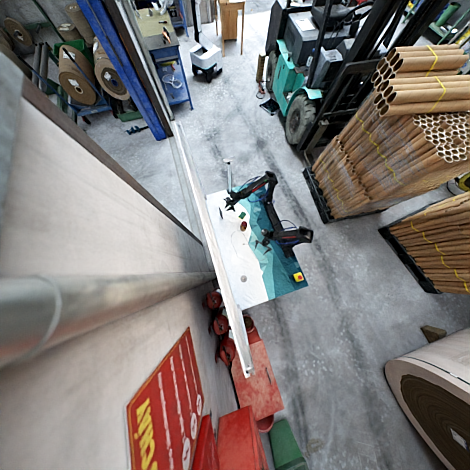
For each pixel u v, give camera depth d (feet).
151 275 1.337
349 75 5.230
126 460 0.914
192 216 7.246
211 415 2.130
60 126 1.174
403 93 3.324
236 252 4.206
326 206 7.414
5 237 0.695
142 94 6.397
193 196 7.567
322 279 6.400
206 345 3.063
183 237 3.882
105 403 0.896
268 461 4.771
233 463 1.874
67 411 0.722
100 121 9.062
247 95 9.754
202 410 2.023
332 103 6.116
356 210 6.052
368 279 6.403
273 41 7.954
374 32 4.302
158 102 6.999
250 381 4.183
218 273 1.703
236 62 10.767
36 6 9.528
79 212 1.115
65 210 1.015
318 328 5.862
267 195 3.903
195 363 2.255
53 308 0.540
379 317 5.978
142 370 1.246
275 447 4.352
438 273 5.662
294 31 6.732
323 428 5.004
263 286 3.943
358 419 5.072
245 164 8.149
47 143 1.033
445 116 3.727
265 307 6.078
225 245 4.264
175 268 2.672
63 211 0.999
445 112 3.768
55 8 9.774
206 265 6.161
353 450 4.848
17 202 0.776
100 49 7.282
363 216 7.259
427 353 4.421
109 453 0.839
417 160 3.783
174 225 3.416
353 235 6.977
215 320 3.423
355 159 5.412
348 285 6.330
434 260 5.653
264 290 3.914
